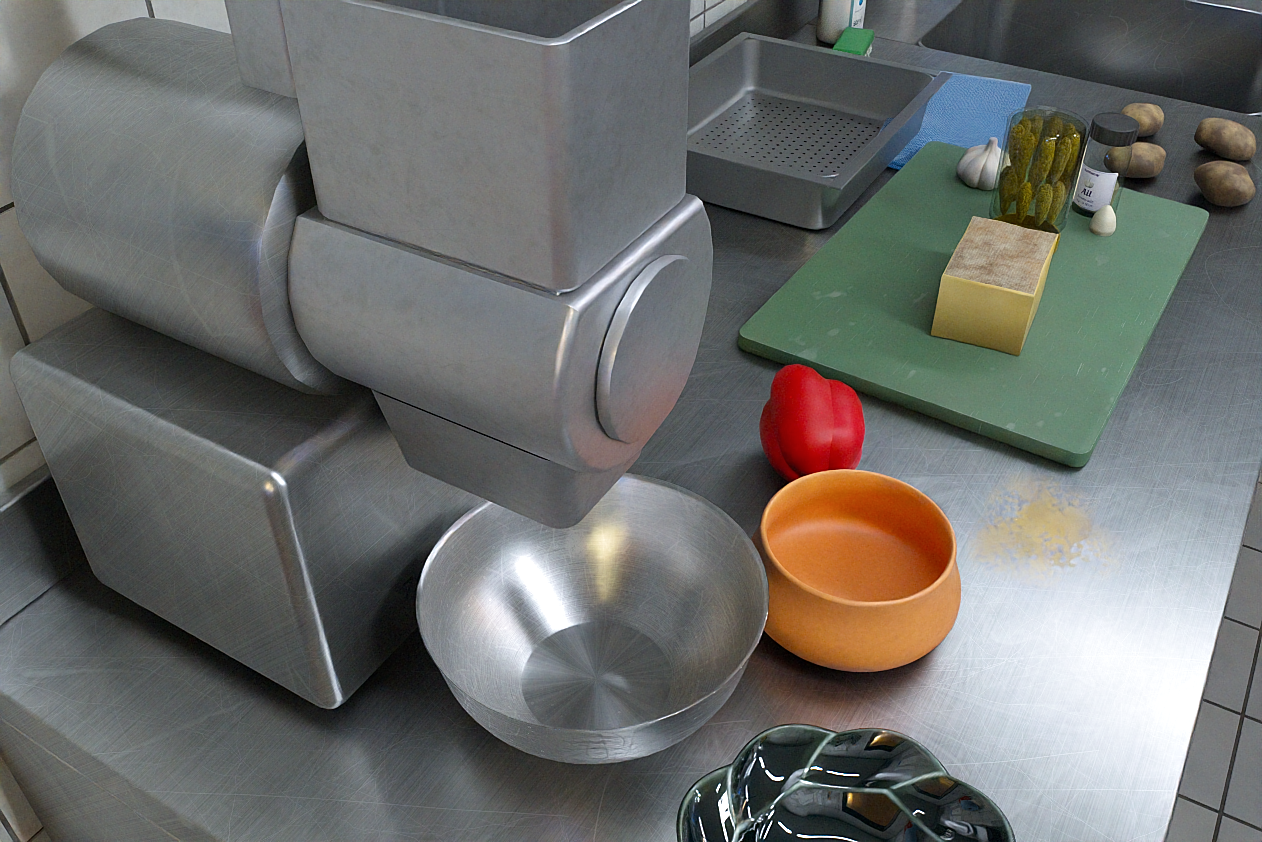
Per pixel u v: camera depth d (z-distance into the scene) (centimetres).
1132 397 93.1
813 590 67.7
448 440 57.1
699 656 70.3
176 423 58.9
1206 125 126.6
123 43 59.0
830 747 62.6
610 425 50.9
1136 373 95.6
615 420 50.9
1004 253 96.0
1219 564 78.3
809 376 83.1
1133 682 70.5
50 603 75.9
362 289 51.1
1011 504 83.2
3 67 63.7
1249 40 167.7
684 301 53.3
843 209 115.3
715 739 67.5
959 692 70.0
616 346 48.9
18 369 63.5
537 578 74.3
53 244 59.4
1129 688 70.1
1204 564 78.3
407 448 60.1
